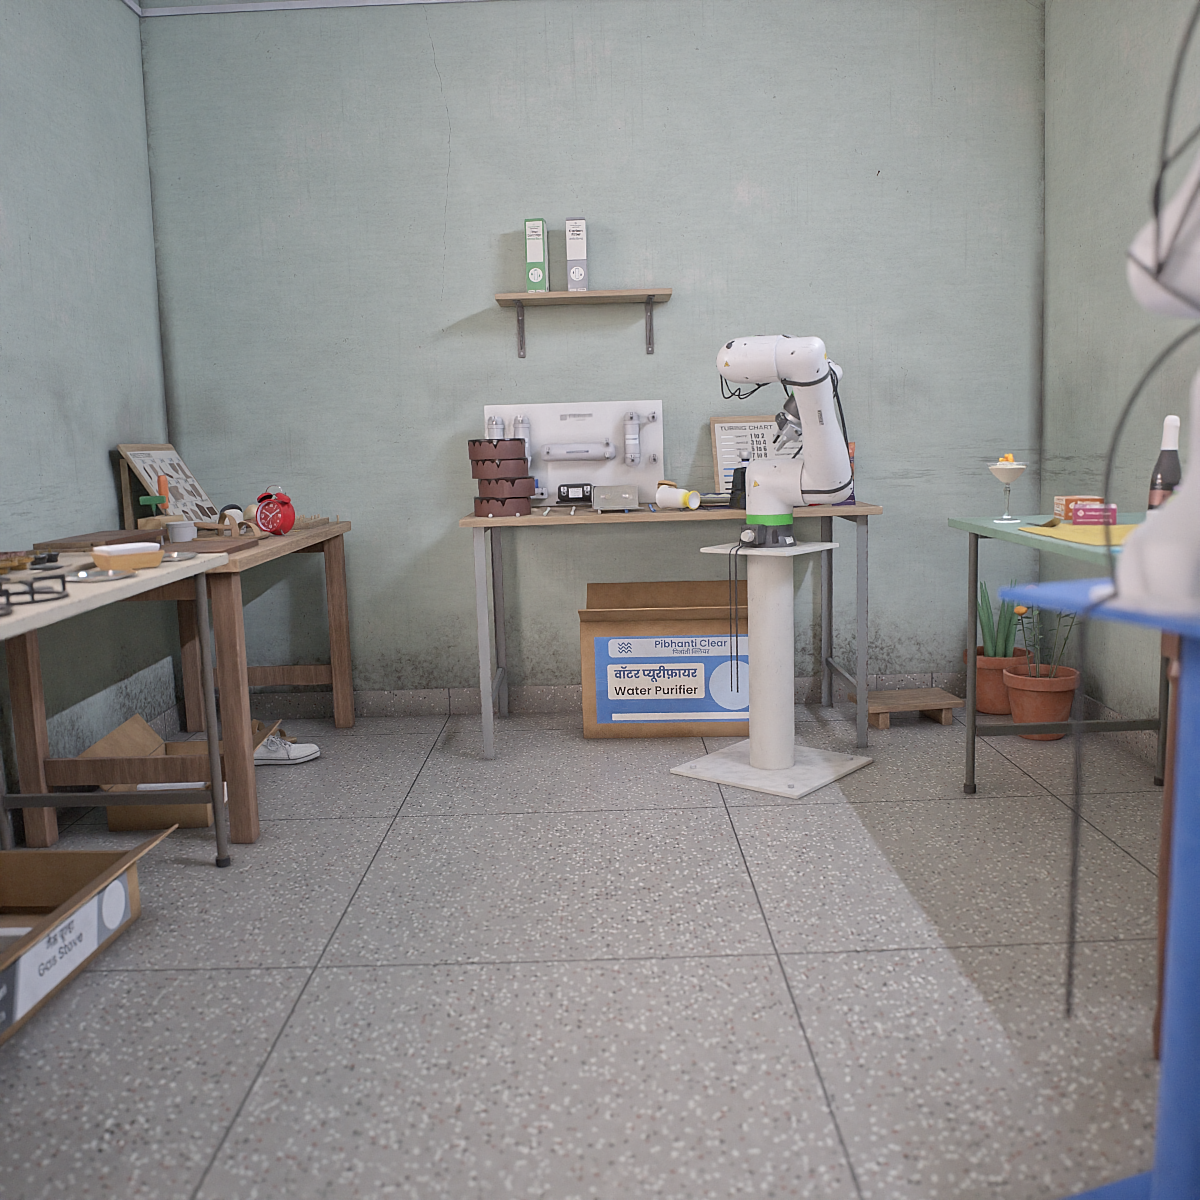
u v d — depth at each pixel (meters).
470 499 4.148
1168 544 1.057
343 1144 1.632
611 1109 1.703
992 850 2.703
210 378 4.088
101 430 3.555
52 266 3.249
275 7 3.901
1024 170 3.991
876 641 4.221
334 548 4.005
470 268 4.037
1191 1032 1.153
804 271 4.039
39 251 3.173
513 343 4.072
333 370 4.084
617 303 4.054
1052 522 2.657
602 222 4.015
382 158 3.984
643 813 3.063
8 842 2.752
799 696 4.240
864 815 2.986
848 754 3.514
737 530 4.165
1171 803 1.709
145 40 3.926
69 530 3.319
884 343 4.073
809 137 3.976
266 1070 1.836
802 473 3.223
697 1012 1.987
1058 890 2.452
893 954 2.182
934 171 3.992
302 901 2.531
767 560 3.295
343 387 4.093
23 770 2.888
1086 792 3.104
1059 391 3.945
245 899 2.550
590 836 2.897
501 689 4.182
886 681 4.233
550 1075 1.801
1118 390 3.489
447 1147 1.620
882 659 4.231
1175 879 1.168
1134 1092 1.689
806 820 2.963
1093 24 3.544
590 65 3.942
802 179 3.996
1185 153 3.024
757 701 3.370
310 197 4.002
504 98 3.957
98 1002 2.078
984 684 3.971
